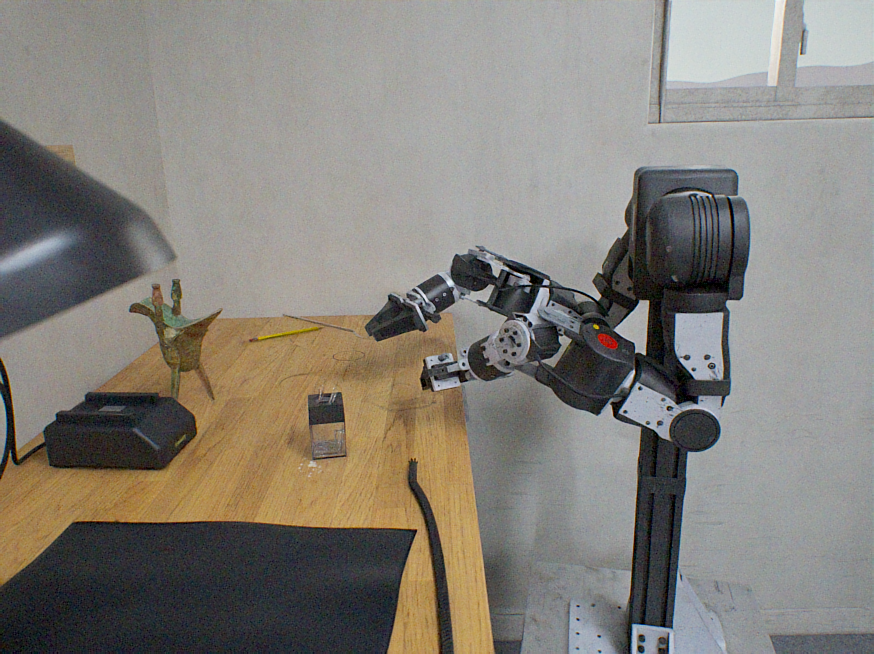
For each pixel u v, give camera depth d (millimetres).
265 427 969
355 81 1440
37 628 578
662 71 1553
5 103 938
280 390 1108
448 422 969
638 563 1036
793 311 1575
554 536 1738
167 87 1443
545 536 1738
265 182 1497
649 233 771
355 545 682
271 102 1451
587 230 1525
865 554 1751
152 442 841
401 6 1400
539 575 1315
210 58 1428
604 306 1117
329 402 862
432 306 1060
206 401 1070
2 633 571
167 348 978
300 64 1430
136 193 1348
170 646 552
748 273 1551
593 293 1564
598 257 1541
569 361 830
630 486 1699
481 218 1518
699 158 1482
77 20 1137
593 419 1650
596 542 1743
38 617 591
